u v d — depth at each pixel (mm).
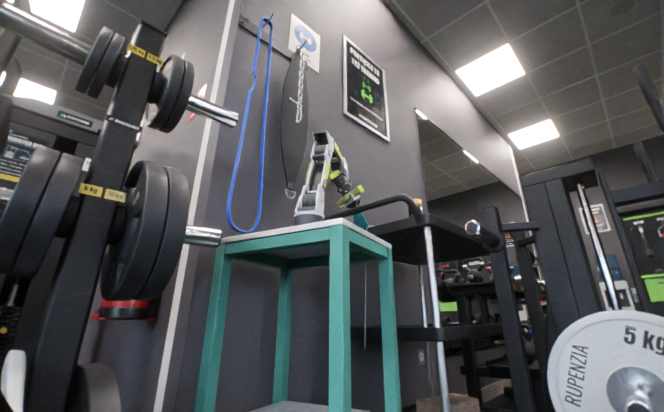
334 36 1966
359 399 1330
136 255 563
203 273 998
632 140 4930
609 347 903
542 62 3396
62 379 509
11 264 495
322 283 1354
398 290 1747
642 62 3395
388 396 830
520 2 2741
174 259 610
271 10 1586
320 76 1744
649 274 3200
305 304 1259
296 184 1397
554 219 1137
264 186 1266
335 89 1817
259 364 1052
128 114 698
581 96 3928
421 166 2383
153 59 774
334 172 1433
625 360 871
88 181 613
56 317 525
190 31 2074
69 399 603
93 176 619
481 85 3725
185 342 907
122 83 706
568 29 3003
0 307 1315
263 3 1555
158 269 597
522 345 1001
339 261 704
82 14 2770
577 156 5408
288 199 1341
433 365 1804
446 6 2775
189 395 877
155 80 764
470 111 3815
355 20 2234
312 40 1774
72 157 578
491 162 3901
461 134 3311
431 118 2799
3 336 1310
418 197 2214
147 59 763
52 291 536
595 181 1193
